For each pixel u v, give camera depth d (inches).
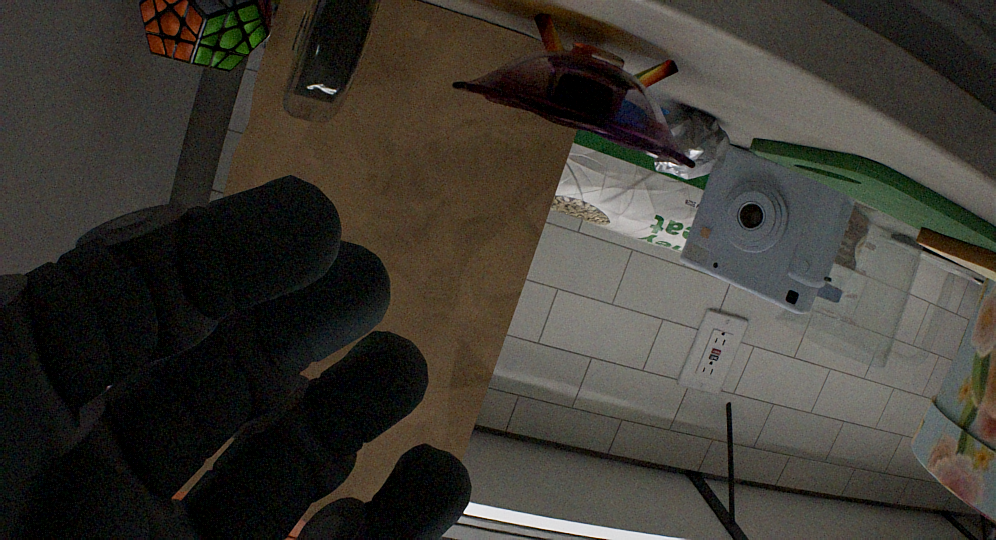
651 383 37.08
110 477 2.88
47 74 14.24
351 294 4.19
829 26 8.57
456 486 5.02
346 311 4.19
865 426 40.33
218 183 31.20
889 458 41.50
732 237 23.59
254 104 14.35
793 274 22.30
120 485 2.90
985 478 19.26
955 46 9.92
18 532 2.24
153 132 24.44
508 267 16.16
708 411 38.10
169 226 2.88
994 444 19.45
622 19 9.71
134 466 3.19
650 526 32.02
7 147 13.36
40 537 2.26
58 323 2.37
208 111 30.58
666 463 38.67
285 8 13.87
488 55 14.83
